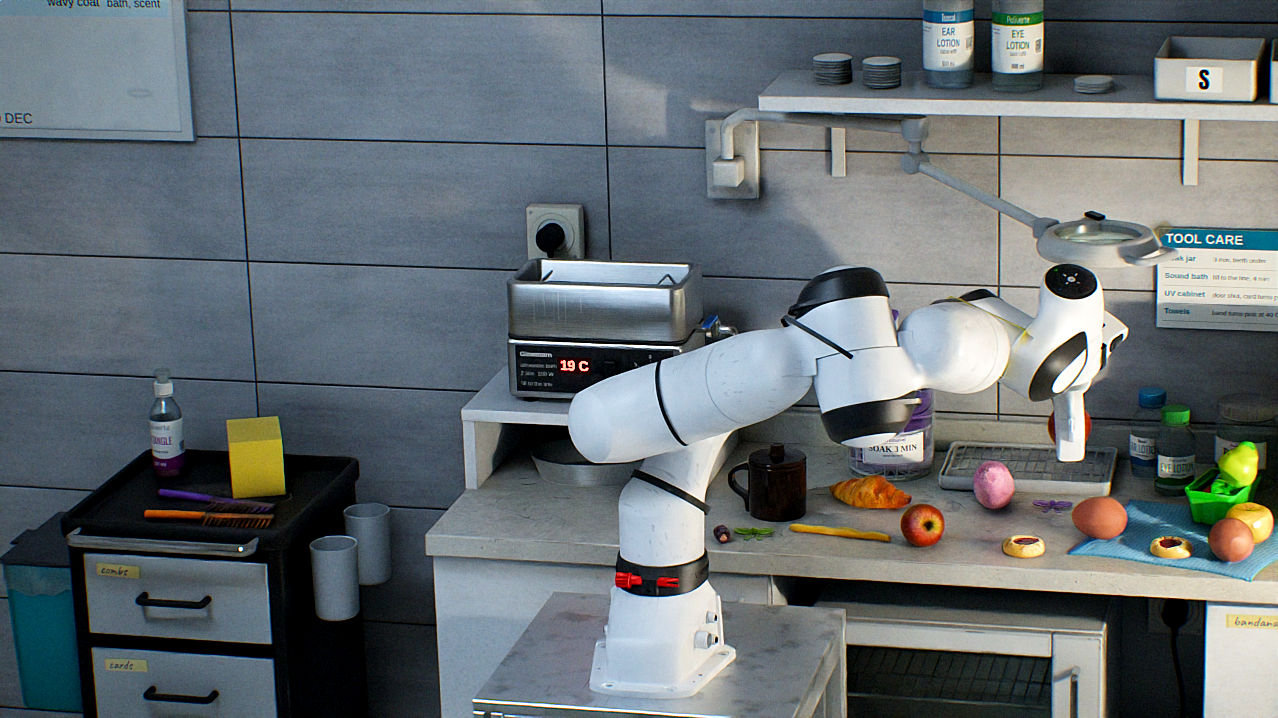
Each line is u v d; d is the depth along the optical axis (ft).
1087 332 12.746
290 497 14.804
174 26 15.161
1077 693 13.389
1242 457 13.524
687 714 12.126
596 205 14.927
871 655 14.323
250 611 14.312
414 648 15.880
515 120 14.906
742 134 14.548
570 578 13.818
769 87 14.057
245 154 15.317
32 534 15.126
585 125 14.823
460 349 15.328
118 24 15.242
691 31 14.554
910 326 11.727
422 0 14.848
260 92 15.200
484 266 15.167
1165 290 14.306
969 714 14.459
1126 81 13.925
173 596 14.392
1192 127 14.056
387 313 15.372
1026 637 13.488
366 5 14.928
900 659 14.762
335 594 14.391
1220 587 12.971
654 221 14.875
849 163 14.545
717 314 14.932
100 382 15.894
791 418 14.920
